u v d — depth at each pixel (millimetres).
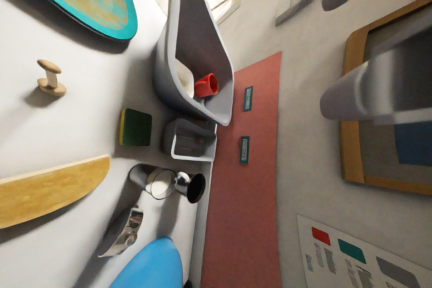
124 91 279
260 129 425
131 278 276
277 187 365
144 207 323
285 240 336
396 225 261
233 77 506
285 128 382
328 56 360
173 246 361
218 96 528
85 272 246
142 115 283
